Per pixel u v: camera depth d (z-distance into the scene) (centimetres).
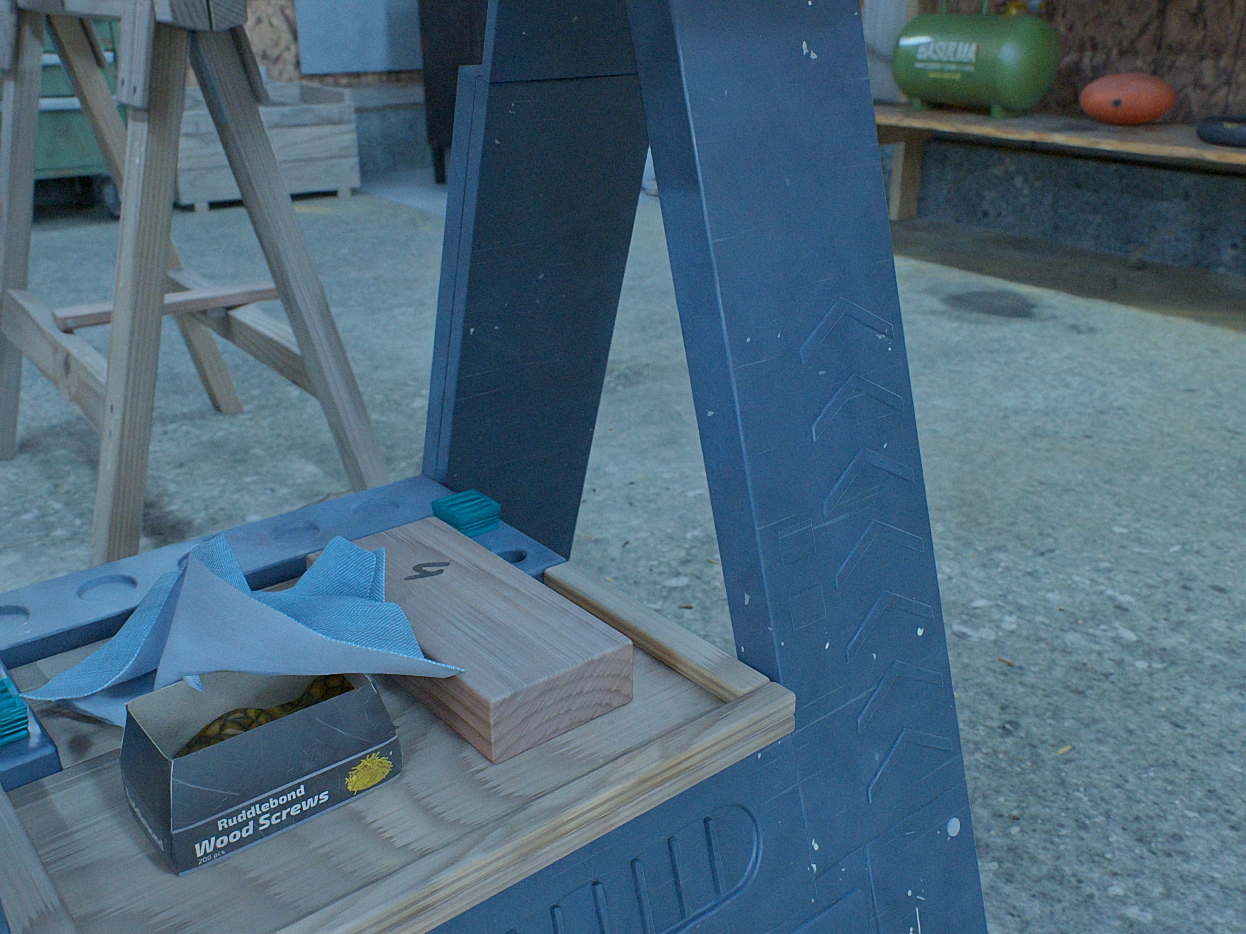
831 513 64.4
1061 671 125.9
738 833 61.4
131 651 62.3
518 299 80.8
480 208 74.4
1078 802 106.0
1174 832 102.4
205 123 365.4
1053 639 132.0
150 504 166.1
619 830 56.0
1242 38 290.7
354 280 289.5
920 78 312.8
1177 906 94.3
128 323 125.7
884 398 66.5
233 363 226.9
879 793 67.5
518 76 70.7
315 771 53.1
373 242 331.3
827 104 63.2
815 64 62.5
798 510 62.8
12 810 52.6
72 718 61.2
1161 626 134.7
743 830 61.7
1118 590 142.5
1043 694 121.9
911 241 331.8
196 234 341.0
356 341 240.8
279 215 131.6
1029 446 186.3
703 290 59.6
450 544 71.3
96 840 52.7
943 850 71.2
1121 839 101.5
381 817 54.0
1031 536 156.3
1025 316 257.9
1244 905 94.5
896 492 67.6
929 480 173.7
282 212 131.7
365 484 148.9
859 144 64.8
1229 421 196.7
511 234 77.2
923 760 69.8
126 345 126.3
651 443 187.7
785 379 61.9
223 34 122.4
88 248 322.9
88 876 50.6
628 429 193.6
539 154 75.0
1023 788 107.8
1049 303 268.1
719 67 58.4
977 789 107.6
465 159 73.6
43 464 179.8
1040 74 294.8
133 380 127.7
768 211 60.8
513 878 51.2
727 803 60.2
